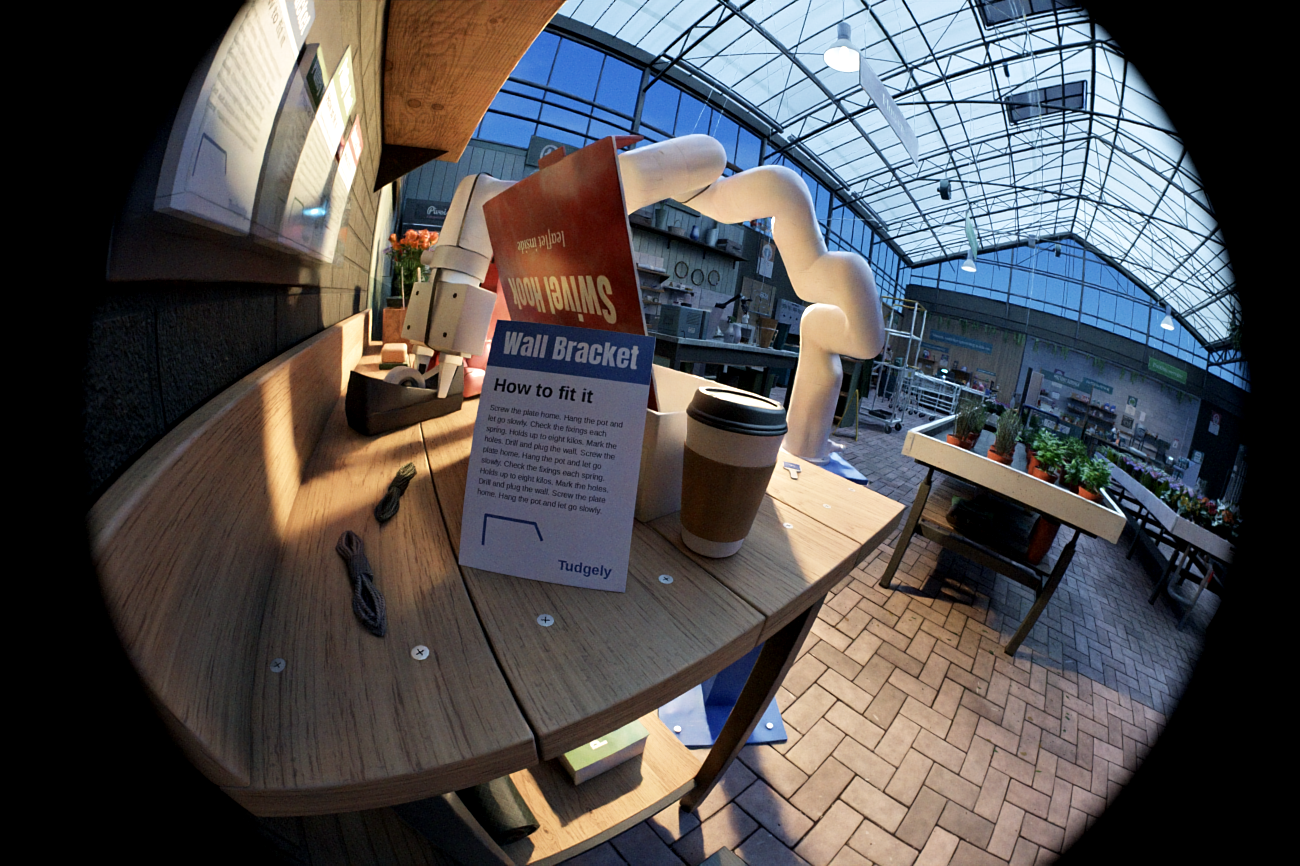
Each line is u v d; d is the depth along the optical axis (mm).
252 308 161
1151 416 5378
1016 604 1361
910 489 2953
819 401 687
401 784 74
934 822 459
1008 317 9739
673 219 5491
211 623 58
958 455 1184
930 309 12186
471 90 502
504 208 288
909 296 12808
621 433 215
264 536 129
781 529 298
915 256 11704
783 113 5458
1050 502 880
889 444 4460
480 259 404
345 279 550
